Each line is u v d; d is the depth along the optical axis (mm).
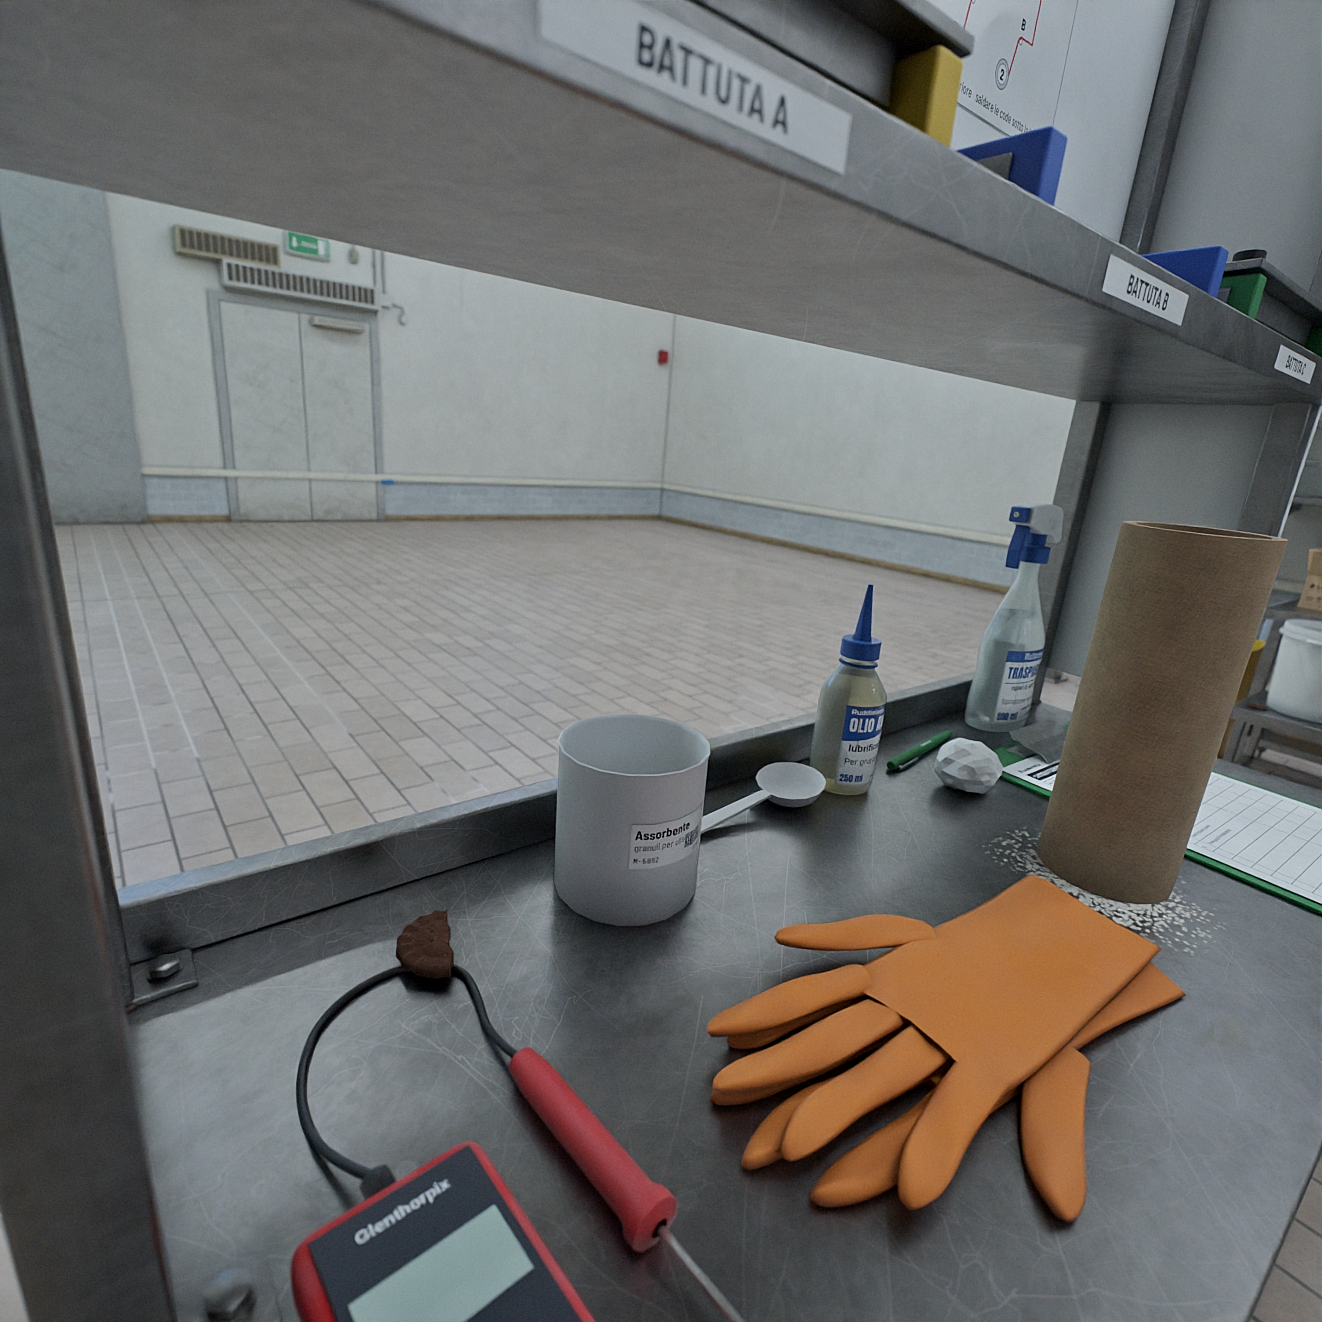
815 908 487
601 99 180
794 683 3873
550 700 3350
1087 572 893
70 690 313
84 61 181
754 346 9179
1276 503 721
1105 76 693
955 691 871
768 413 9140
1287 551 5388
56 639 170
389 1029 364
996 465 6988
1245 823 650
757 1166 305
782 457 9054
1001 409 6884
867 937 435
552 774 2636
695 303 437
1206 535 449
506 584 5704
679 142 201
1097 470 870
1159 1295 273
